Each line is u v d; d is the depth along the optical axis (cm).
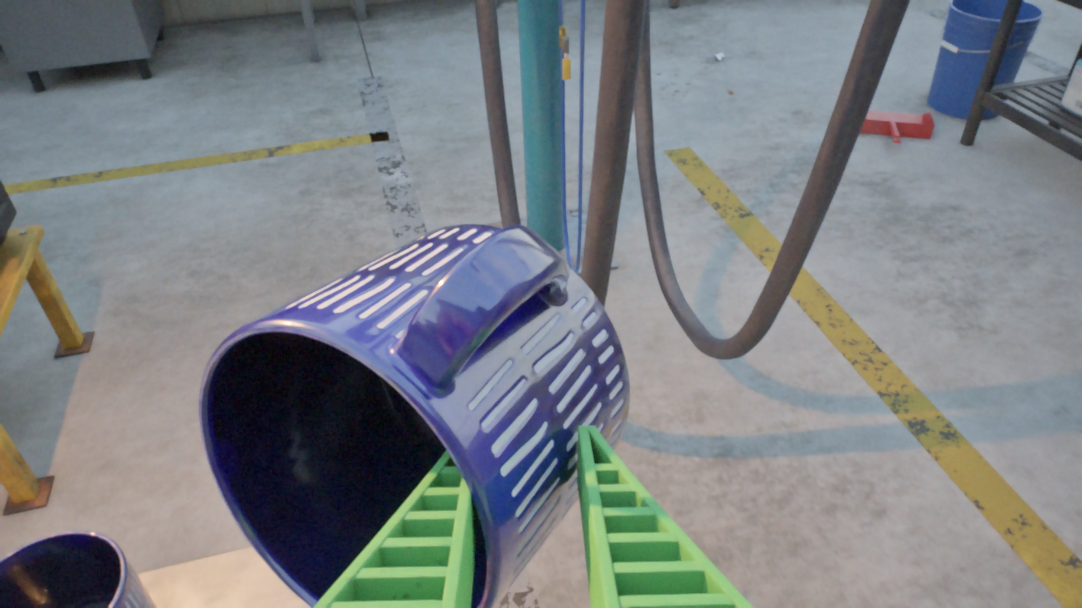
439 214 236.2
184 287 208.7
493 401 16.1
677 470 156.6
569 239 222.0
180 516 149.6
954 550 140.8
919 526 145.0
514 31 365.6
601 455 17.0
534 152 197.0
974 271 208.6
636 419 167.9
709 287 204.8
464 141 275.1
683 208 236.6
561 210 209.6
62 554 46.0
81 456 162.0
